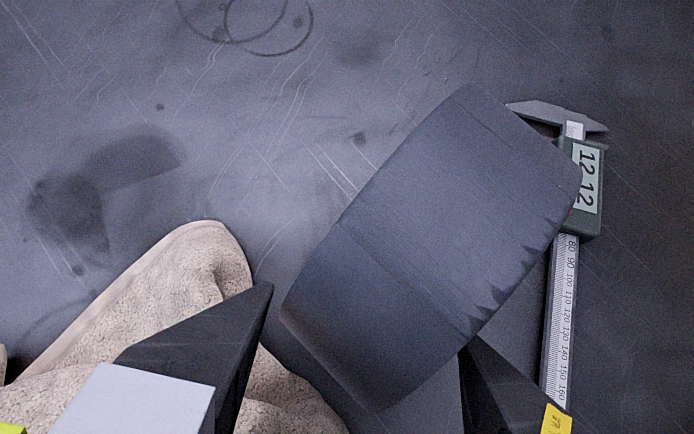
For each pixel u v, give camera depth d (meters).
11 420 0.158
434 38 0.278
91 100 0.250
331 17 0.279
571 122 0.253
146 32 0.268
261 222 0.230
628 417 0.207
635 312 0.224
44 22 0.267
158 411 0.065
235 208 0.232
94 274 0.217
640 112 0.267
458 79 0.268
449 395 0.206
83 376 0.169
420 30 0.279
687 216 0.244
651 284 0.230
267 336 0.211
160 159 0.240
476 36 0.280
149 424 0.063
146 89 0.254
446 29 0.281
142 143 0.242
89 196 0.230
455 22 0.283
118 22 0.269
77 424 0.061
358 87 0.262
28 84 0.251
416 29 0.280
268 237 0.228
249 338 0.102
